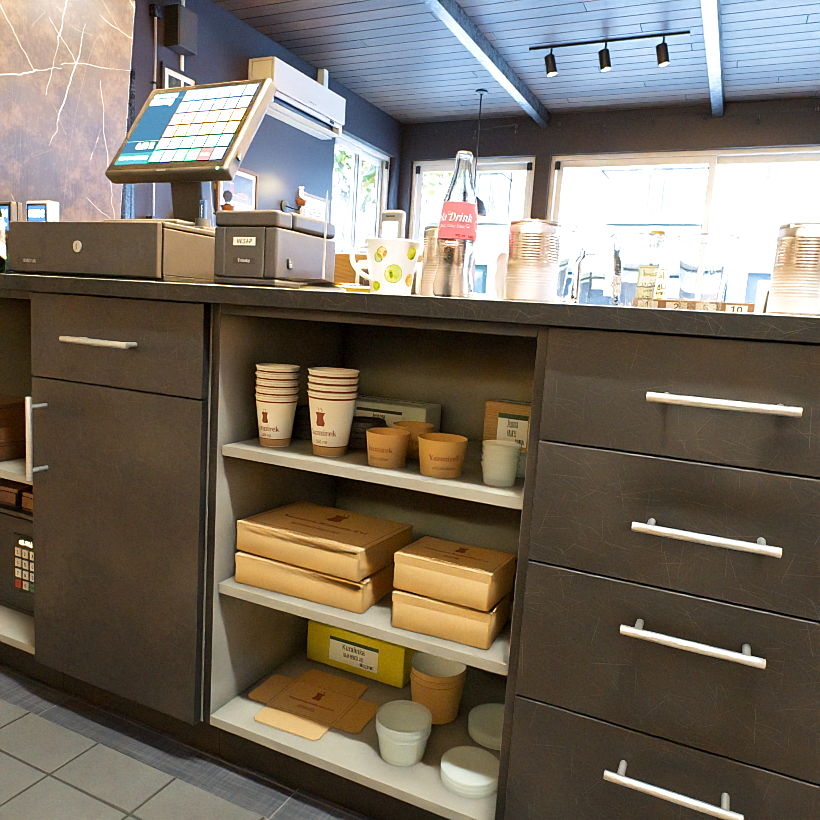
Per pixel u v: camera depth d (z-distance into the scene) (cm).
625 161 577.7
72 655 141.0
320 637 149.6
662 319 84.2
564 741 97.0
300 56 494.9
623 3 381.9
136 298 126.6
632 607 91.1
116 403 128.6
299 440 131.8
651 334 86.8
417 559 110.8
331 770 117.8
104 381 129.4
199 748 137.3
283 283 124.8
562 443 93.7
